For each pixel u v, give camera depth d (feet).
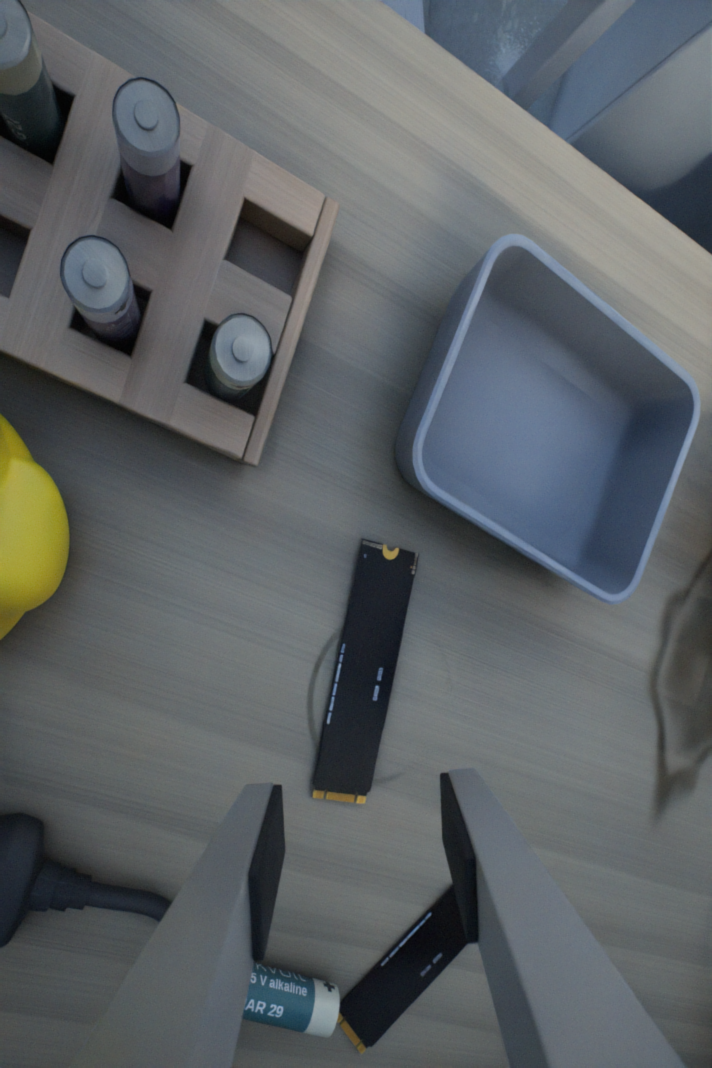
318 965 0.740
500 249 0.612
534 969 0.253
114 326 0.496
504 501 0.751
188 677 0.664
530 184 0.740
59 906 0.601
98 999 0.663
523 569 0.782
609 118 3.249
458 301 0.653
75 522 0.616
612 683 0.841
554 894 0.299
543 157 0.743
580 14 1.902
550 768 0.821
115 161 0.536
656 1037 0.218
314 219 0.594
